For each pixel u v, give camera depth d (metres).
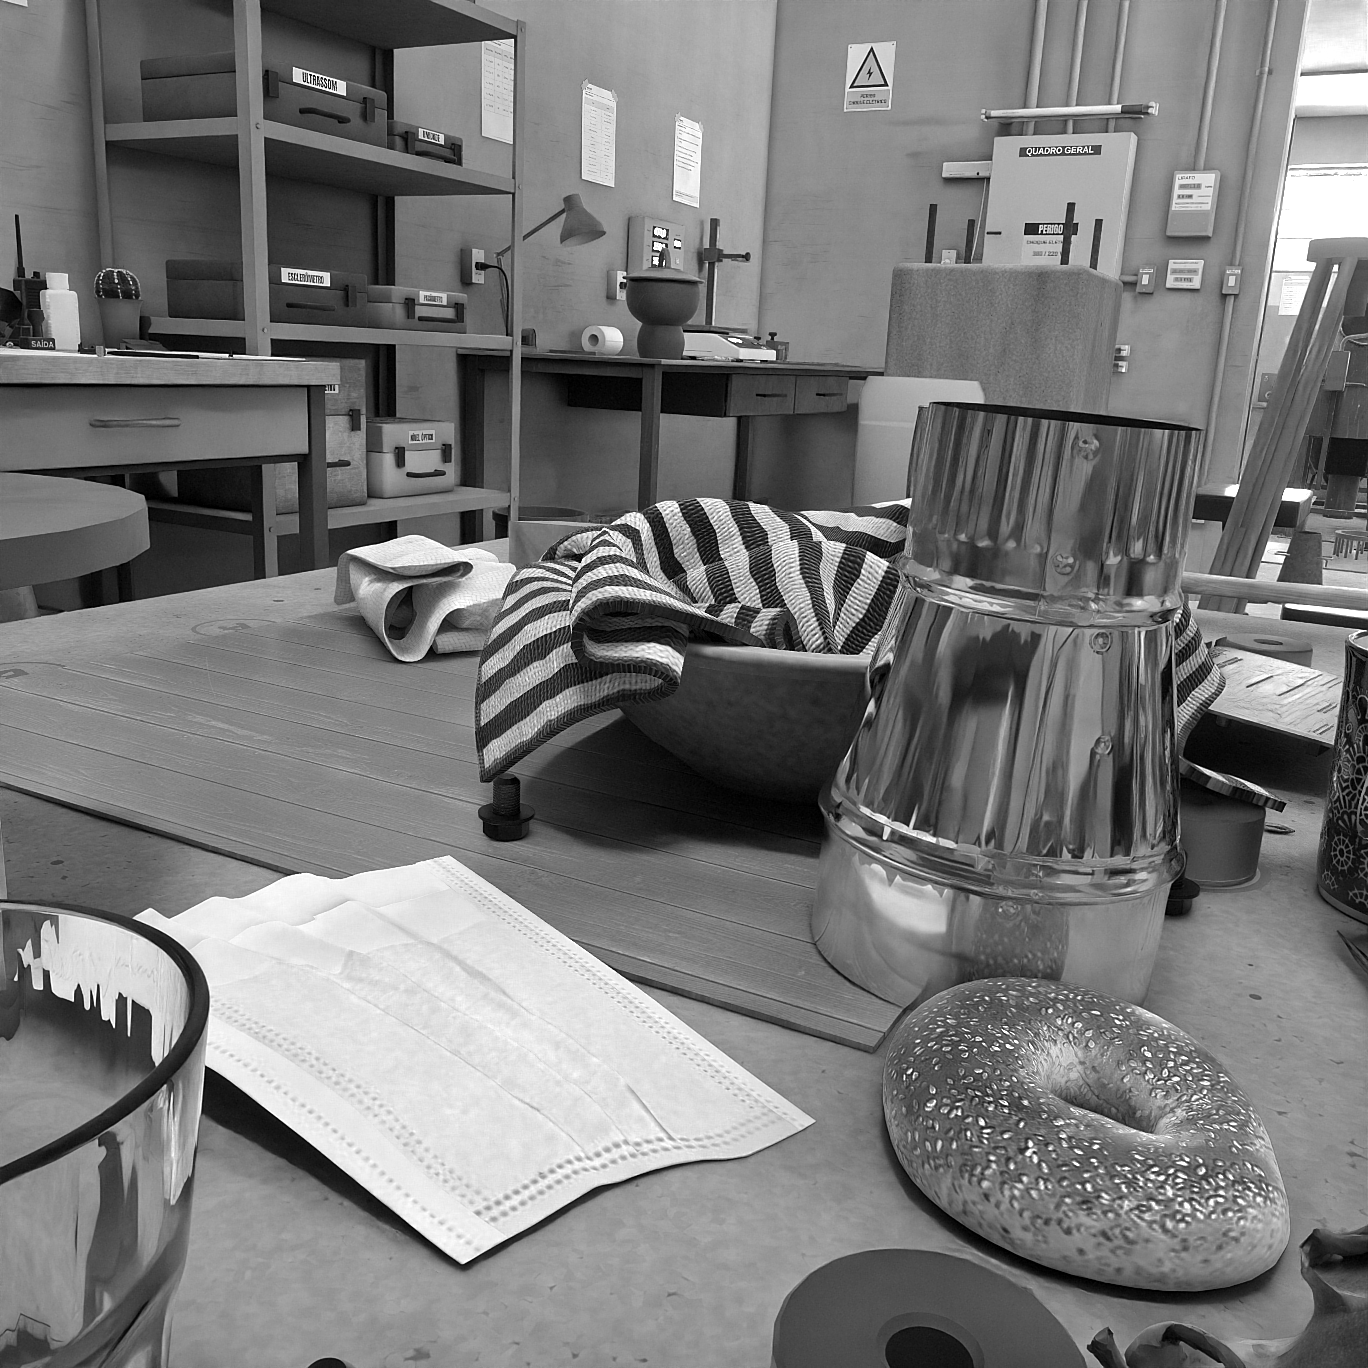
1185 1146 0.266
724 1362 0.231
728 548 0.517
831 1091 0.319
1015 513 0.328
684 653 0.436
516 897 0.416
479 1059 0.306
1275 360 10.302
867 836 0.357
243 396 2.250
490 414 3.998
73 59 2.599
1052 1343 0.205
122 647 0.727
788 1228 0.268
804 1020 0.348
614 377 4.127
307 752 0.551
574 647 0.428
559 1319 0.240
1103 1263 0.250
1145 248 4.765
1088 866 0.336
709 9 4.777
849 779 0.368
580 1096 0.296
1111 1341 0.213
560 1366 0.229
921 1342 0.210
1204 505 2.601
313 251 3.248
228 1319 0.236
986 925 0.340
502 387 4.030
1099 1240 0.249
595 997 0.353
